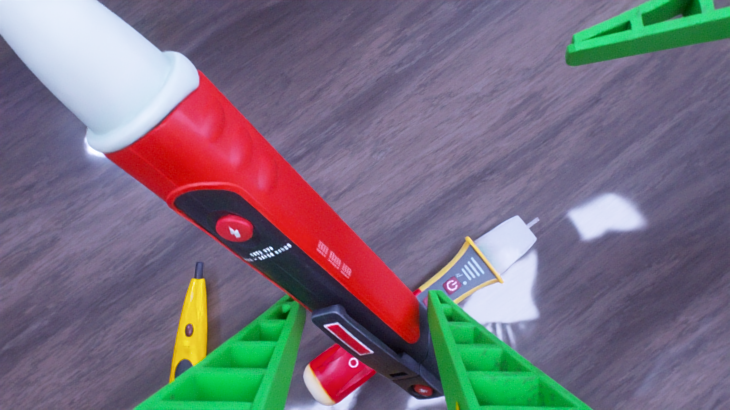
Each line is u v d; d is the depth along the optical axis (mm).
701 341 320
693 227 331
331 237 134
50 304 341
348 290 139
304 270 130
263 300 336
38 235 349
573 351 322
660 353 320
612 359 321
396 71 356
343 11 365
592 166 340
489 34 357
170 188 109
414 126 349
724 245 328
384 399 323
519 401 114
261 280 338
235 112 115
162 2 372
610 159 340
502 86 351
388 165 346
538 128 346
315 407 324
